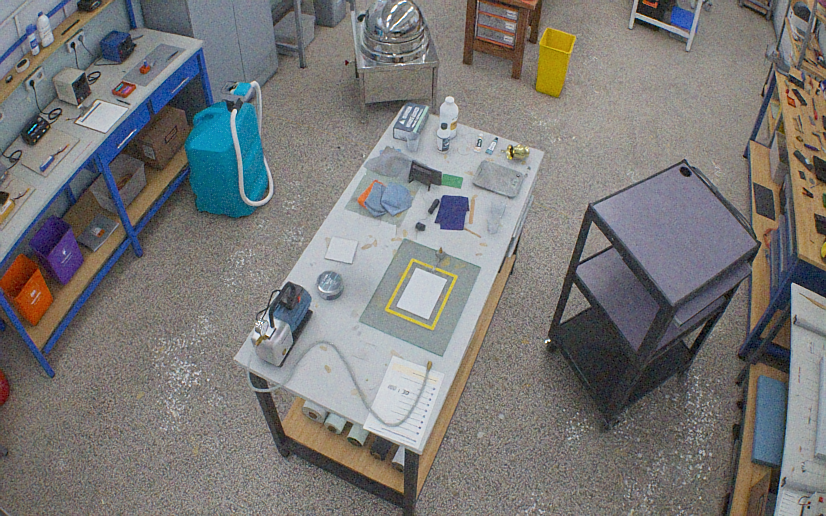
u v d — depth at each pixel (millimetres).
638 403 3024
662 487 2714
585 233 2519
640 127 4488
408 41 4064
